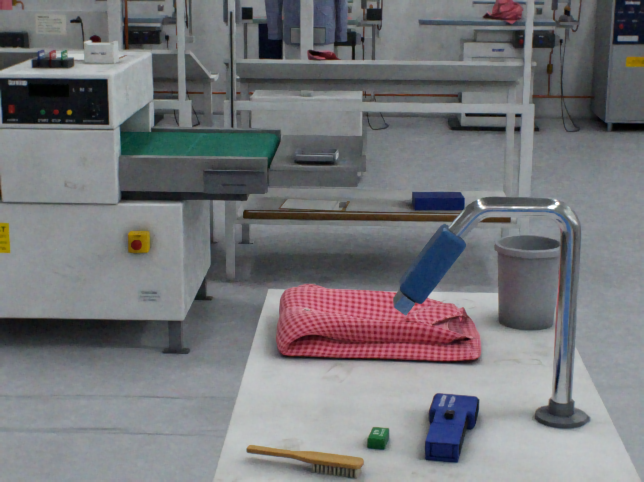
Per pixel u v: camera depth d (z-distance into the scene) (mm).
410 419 1953
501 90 6299
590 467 1783
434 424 1851
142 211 4687
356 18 10220
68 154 4636
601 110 10392
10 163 4653
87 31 8179
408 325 2226
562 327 1909
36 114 4603
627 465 1791
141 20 10123
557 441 1873
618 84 10149
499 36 10146
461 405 1929
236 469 1769
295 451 1777
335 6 8252
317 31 8078
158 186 4702
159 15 10424
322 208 5985
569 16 10088
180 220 4690
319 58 5564
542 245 2456
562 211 1865
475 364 2203
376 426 1925
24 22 8182
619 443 1867
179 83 5614
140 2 10542
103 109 4588
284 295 2396
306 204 6070
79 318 4802
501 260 2392
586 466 1786
